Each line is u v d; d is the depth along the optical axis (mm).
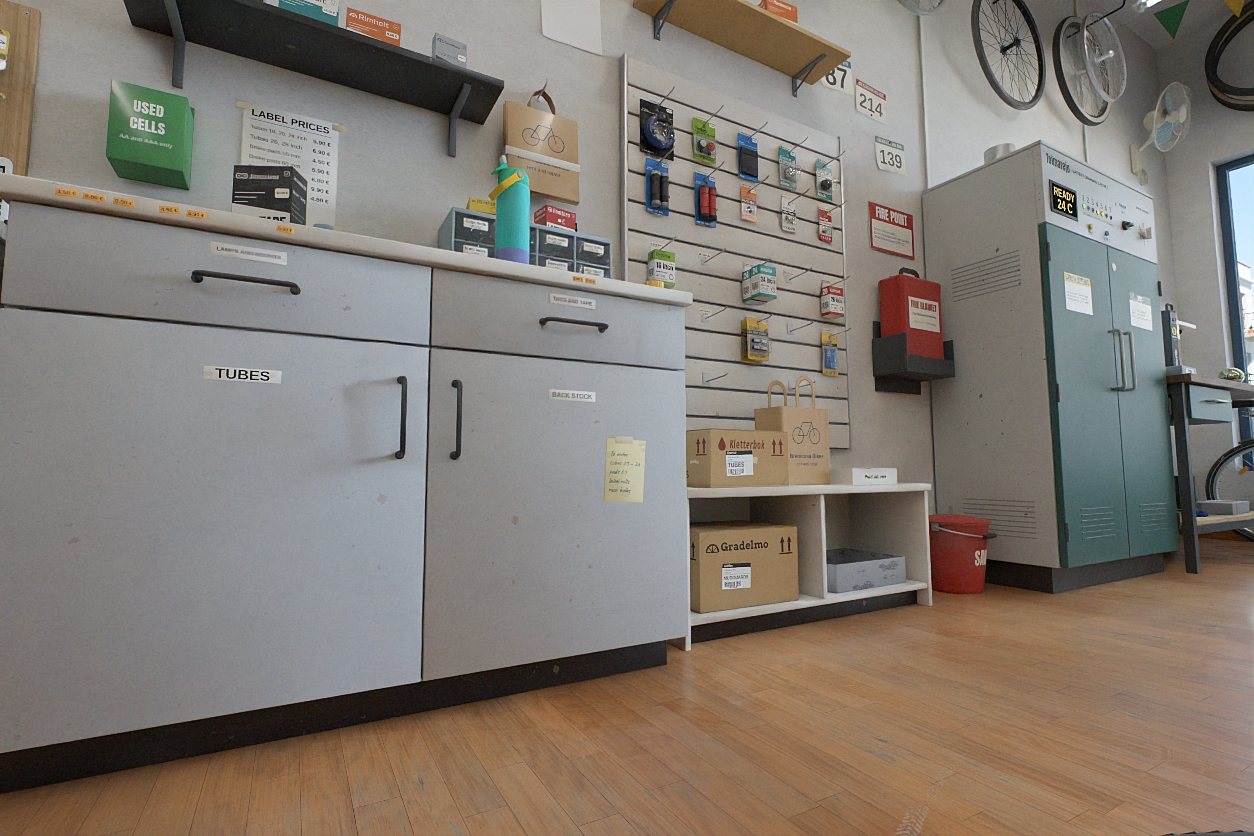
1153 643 1596
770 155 2264
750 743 1021
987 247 2478
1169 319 2942
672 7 2033
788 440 1879
